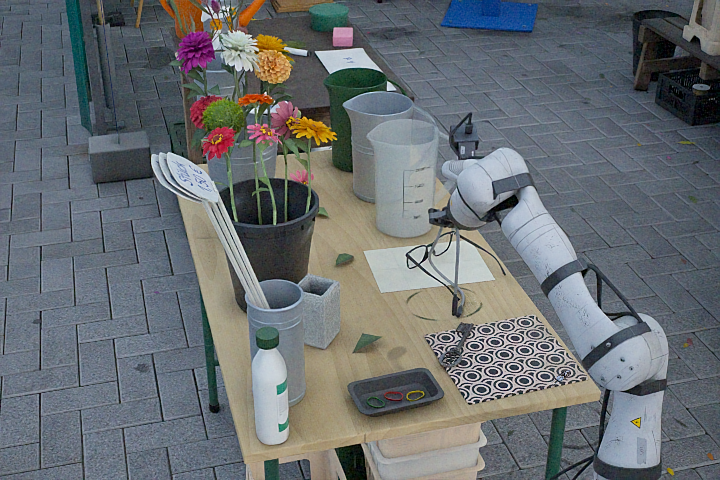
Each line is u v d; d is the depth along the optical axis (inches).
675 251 142.67
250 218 78.34
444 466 90.64
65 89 197.48
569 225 149.28
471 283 80.66
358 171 91.92
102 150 159.38
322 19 127.21
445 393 68.56
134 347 122.99
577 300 54.97
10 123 182.88
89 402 113.95
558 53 214.65
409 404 66.01
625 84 198.88
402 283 80.63
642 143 174.63
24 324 127.34
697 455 106.03
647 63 192.14
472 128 66.63
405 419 66.22
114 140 162.70
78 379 117.89
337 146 97.52
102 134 169.10
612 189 159.71
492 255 82.12
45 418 111.54
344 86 98.74
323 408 67.22
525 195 57.72
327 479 96.09
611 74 203.72
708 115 181.34
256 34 127.26
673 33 181.46
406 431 65.87
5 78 202.64
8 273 138.38
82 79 170.23
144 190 159.51
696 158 169.37
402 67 207.59
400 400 67.65
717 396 114.53
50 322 127.76
